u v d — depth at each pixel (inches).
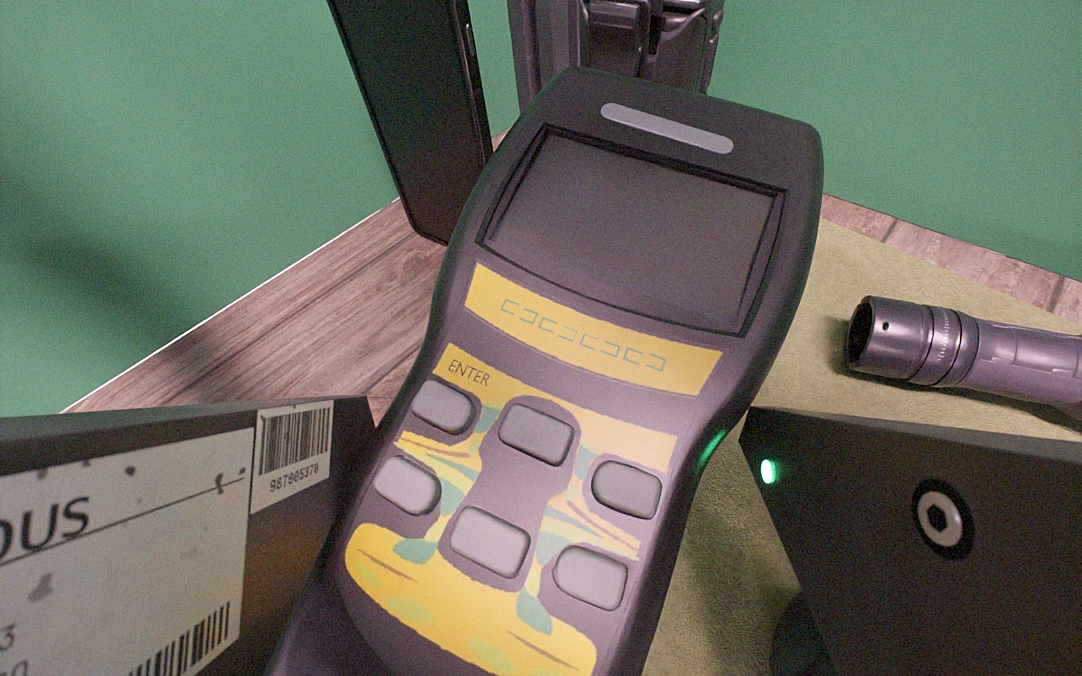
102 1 6.88
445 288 4.25
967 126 8.66
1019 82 7.86
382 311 10.02
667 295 4.18
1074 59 7.30
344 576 3.45
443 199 9.87
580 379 3.84
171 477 2.02
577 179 4.71
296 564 3.06
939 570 2.03
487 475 3.63
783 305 3.94
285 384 9.05
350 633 3.31
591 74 5.03
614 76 5.01
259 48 8.58
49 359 8.51
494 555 3.31
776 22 9.66
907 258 9.53
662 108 4.79
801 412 3.38
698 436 3.61
